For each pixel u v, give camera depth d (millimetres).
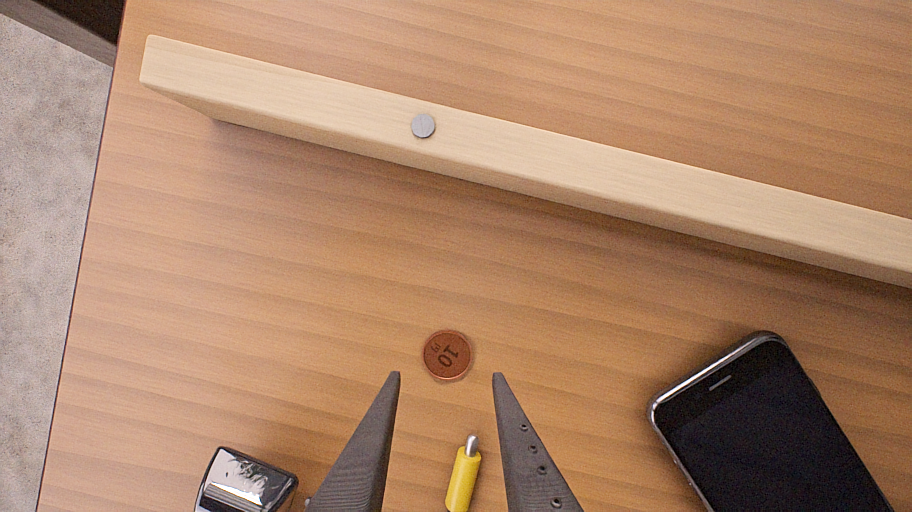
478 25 163
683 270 169
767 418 159
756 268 168
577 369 173
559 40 163
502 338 172
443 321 172
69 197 897
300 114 128
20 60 877
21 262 909
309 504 100
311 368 175
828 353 170
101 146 170
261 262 172
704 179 127
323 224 170
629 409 174
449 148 128
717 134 165
